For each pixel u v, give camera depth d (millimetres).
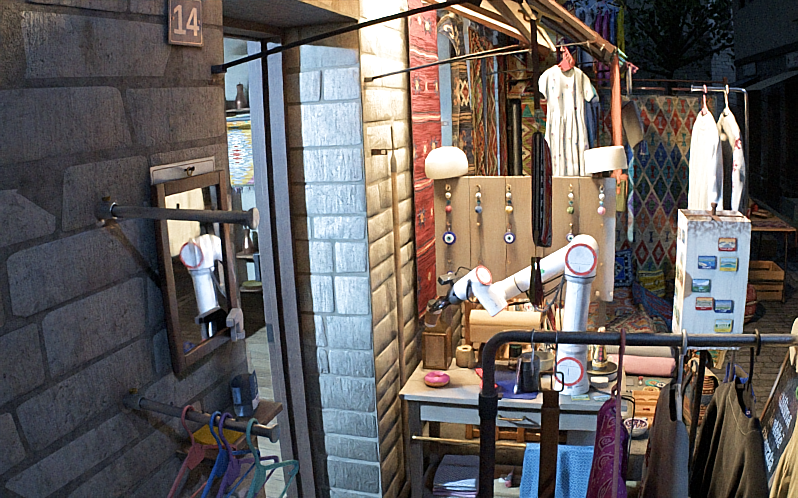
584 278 2261
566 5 5756
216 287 1429
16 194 890
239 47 6710
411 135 3016
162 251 1221
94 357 1069
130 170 1165
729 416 1031
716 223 2216
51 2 922
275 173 2501
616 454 923
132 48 1145
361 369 2591
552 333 1045
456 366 2876
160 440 1246
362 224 2470
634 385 3649
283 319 2615
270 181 2514
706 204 2711
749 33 12962
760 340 927
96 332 1074
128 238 1164
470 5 1726
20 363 891
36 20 897
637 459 2877
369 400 2609
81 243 1039
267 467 1123
